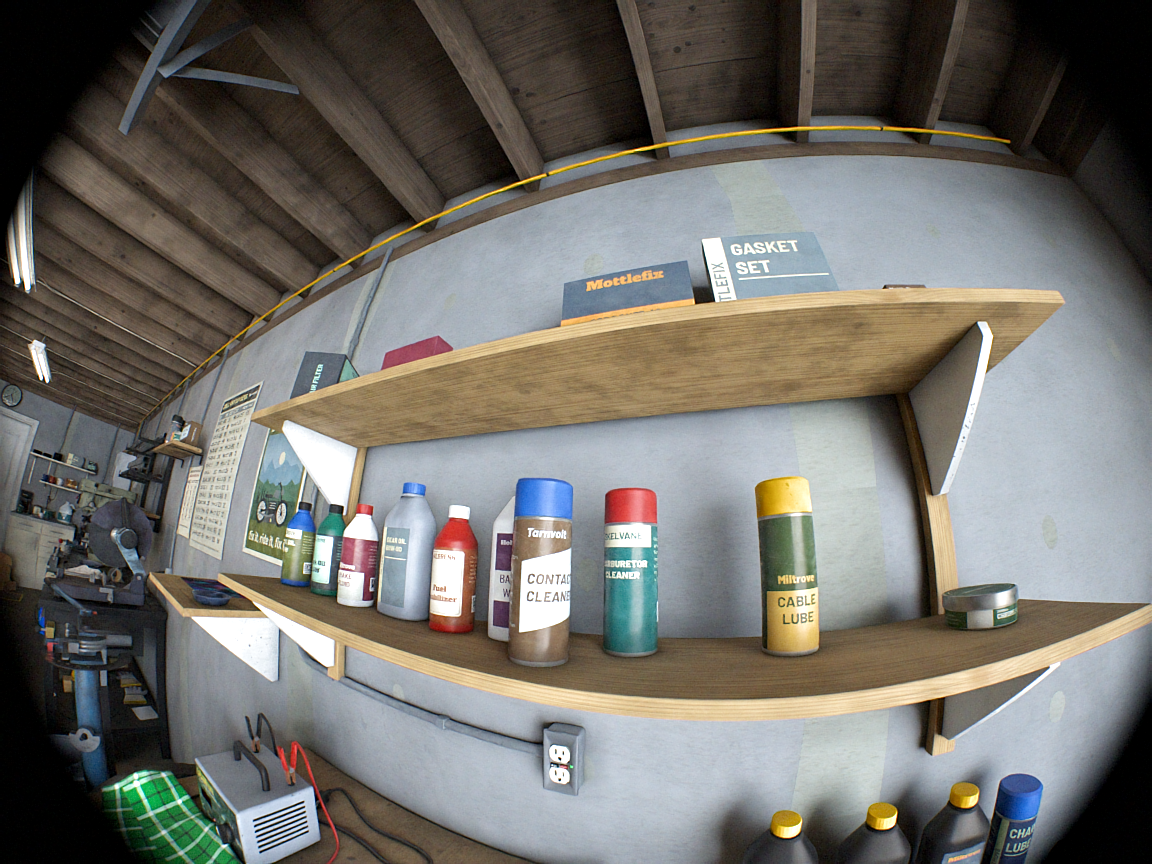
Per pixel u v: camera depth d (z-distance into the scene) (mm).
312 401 525
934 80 430
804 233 494
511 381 472
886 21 409
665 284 542
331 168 913
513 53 656
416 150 919
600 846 383
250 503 958
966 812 178
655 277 552
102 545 874
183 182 674
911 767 290
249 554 890
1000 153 502
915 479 432
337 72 583
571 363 428
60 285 725
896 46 461
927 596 374
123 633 569
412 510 534
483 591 598
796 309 309
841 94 656
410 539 512
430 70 671
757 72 662
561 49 653
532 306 780
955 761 264
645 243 743
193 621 952
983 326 265
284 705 659
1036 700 237
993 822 163
